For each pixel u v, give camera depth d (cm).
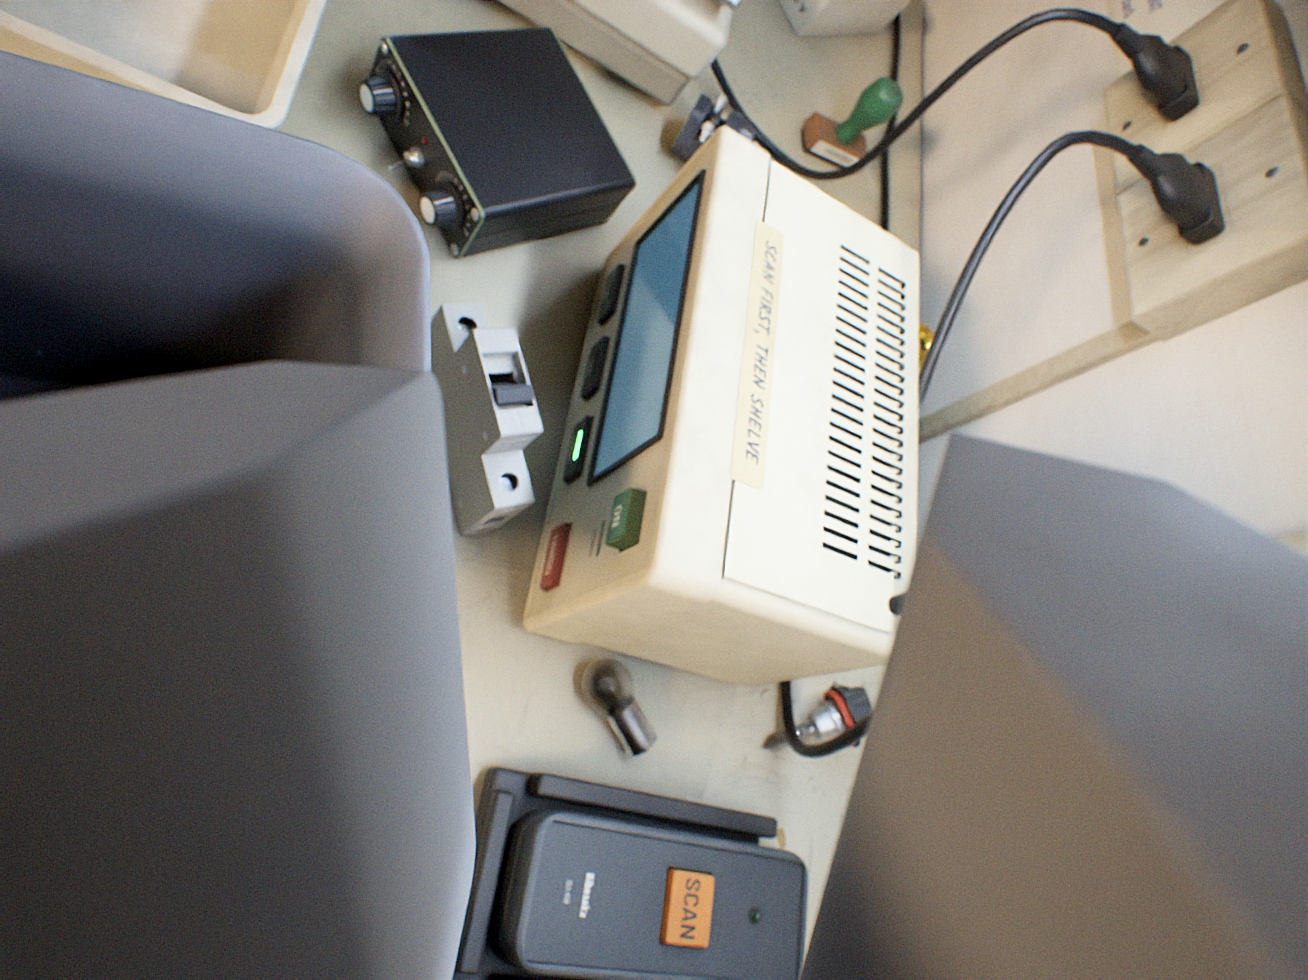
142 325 26.4
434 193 37.1
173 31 35.5
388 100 37.5
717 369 29.9
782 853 34.7
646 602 28.2
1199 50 43.0
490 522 35.2
